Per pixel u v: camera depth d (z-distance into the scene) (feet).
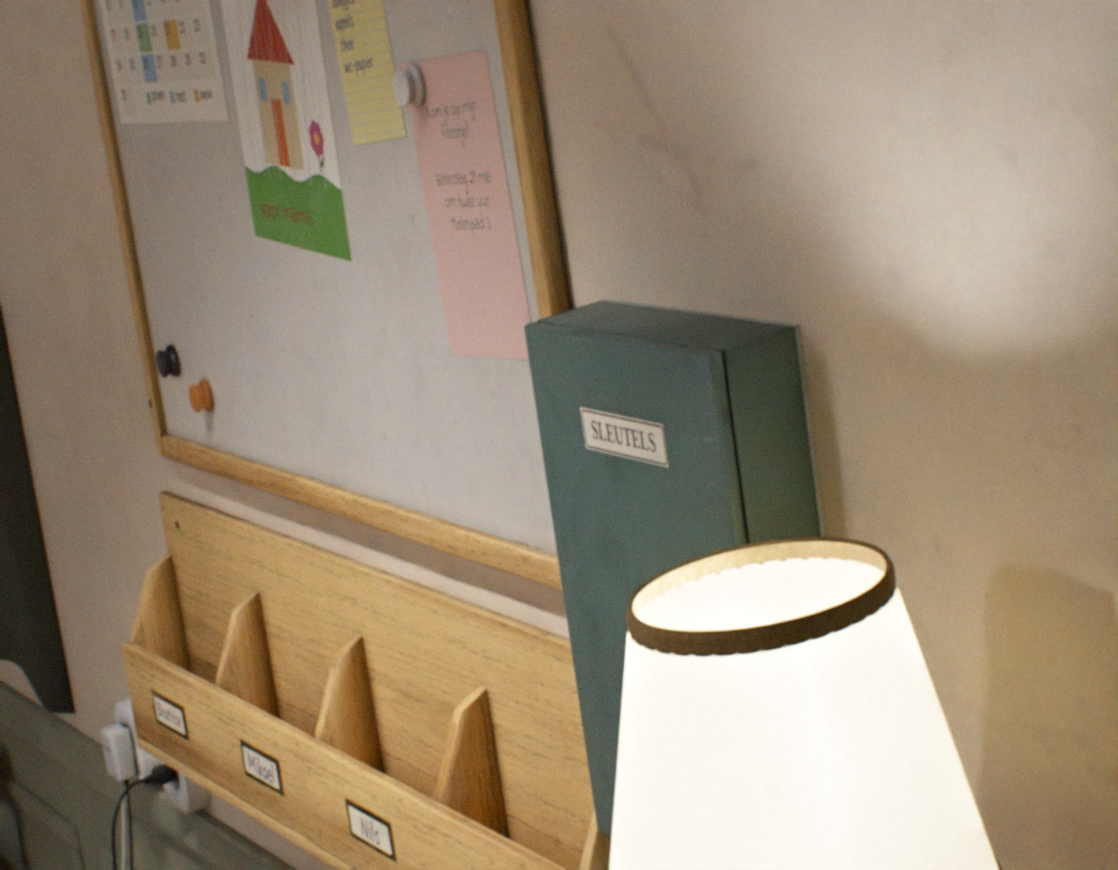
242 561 8.672
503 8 6.226
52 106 9.505
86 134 9.244
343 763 7.614
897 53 5.023
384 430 7.438
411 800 7.222
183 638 9.345
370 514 7.581
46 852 11.820
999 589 5.104
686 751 4.614
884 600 4.663
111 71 8.777
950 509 5.189
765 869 4.550
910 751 4.631
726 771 4.571
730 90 5.561
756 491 5.495
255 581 8.605
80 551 10.376
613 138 6.033
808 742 4.548
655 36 5.778
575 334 5.897
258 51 7.643
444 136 6.705
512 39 6.231
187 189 8.392
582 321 6.005
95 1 8.767
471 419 6.926
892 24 5.017
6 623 10.732
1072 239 4.689
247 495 8.610
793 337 5.509
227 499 8.783
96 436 9.881
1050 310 4.785
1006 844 5.267
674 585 4.987
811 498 5.570
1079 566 4.871
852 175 5.238
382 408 7.417
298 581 8.266
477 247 6.676
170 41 8.240
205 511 8.888
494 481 6.885
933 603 5.310
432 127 6.754
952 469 5.155
